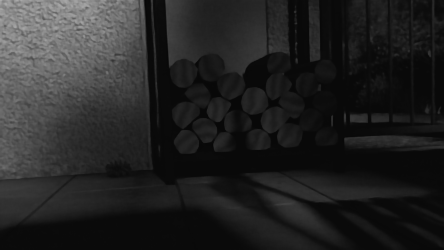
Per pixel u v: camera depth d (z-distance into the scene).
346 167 1.431
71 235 0.791
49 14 1.488
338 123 1.323
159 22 1.218
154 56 1.549
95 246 0.721
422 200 0.941
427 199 0.949
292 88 1.305
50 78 1.502
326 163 1.537
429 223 0.772
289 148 1.304
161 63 1.226
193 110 1.237
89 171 1.542
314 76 1.283
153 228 0.810
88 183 1.339
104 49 1.524
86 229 0.826
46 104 1.505
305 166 1.489
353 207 0.903
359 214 0.858
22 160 1.504
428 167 1.367
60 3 1.492
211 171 1.467
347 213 0.858
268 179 1.269
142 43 1.540
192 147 1.245
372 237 0.707
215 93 1.326
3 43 1.471
